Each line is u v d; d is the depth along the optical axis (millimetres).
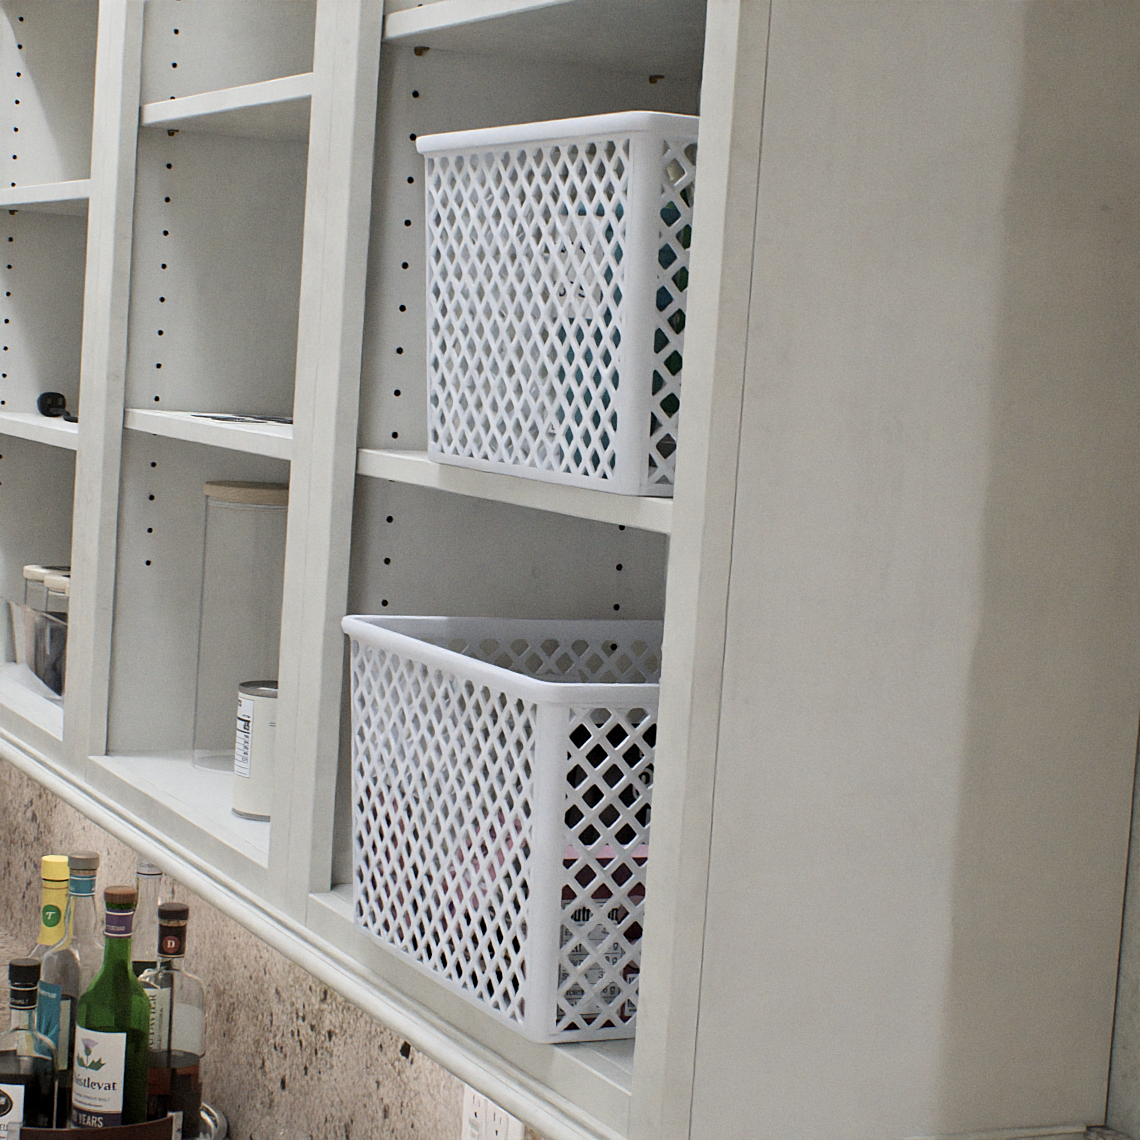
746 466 1406
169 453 2505
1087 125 1481
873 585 1450
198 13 2472
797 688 1435
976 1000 1512
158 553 2511
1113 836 1544
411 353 1949
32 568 2884
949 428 1462
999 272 1465
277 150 2521
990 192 1457
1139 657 1539
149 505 2502
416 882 1702
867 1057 1482
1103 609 1523
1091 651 1522
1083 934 1542
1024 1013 1529
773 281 1401
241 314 2523
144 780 2359
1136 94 1494
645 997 1445
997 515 1482
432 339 1759
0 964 3686
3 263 3024
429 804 1995
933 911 1492
